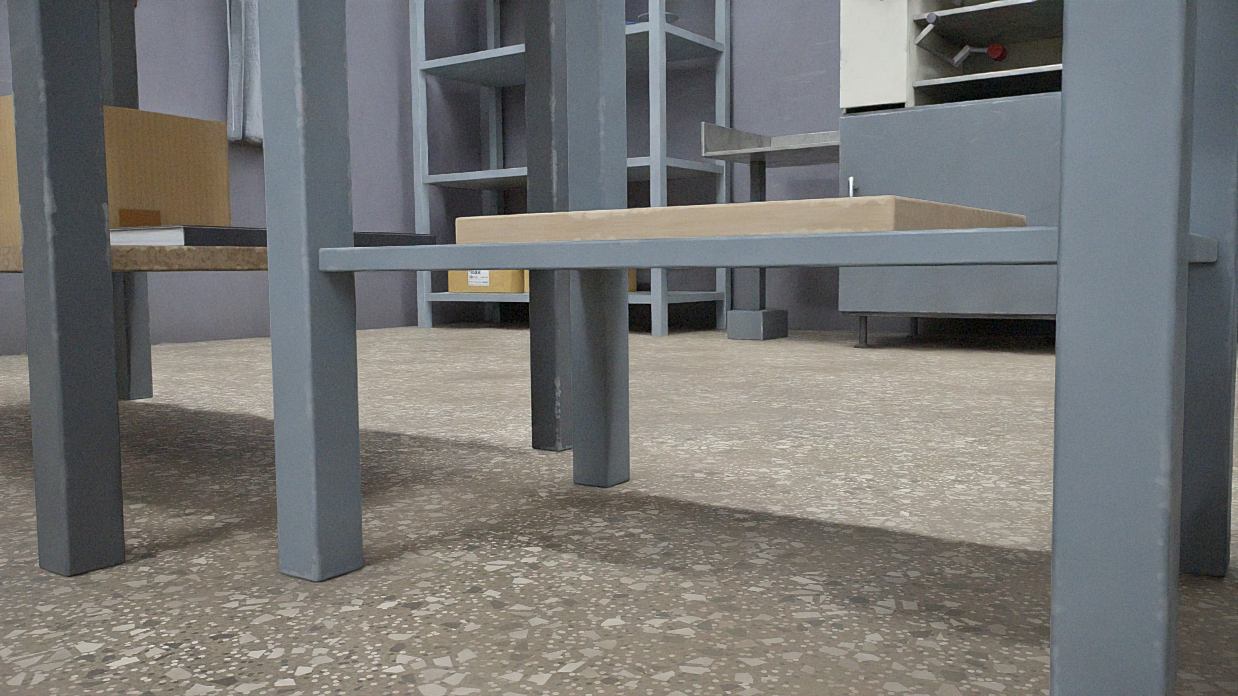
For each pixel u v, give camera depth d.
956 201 2.211
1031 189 2.121
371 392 1.637
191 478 0.971
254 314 3.020
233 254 0.760
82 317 0.659
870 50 2.299
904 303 2.293
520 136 3.703
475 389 1.662
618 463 0.916
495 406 1.453
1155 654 0.365
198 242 0.793
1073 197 0.370
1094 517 0.373
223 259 0.754
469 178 3.262
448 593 0.617
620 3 0.894
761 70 3.131
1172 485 0.362
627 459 0.928
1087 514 0.375
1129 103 0.358
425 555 0.699
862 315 2.371
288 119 0.623
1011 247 0.393
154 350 2.571
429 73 3.422
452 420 1.323
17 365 2.192
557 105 1.063
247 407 1.473
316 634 0.550
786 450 1.082
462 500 0.864
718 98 3.151
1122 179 0.361
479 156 3.810
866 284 2.341
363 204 3.352
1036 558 0.678
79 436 0.660
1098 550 0.373
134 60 1.560
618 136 0.899
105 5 1.532
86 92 0.657
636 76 3.396
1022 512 0.803
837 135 2.805
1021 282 2.145
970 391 1.568
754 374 1.846
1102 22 0.361
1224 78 0.613
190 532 0.770
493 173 3.202
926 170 2.244
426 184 3.403
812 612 0.576
